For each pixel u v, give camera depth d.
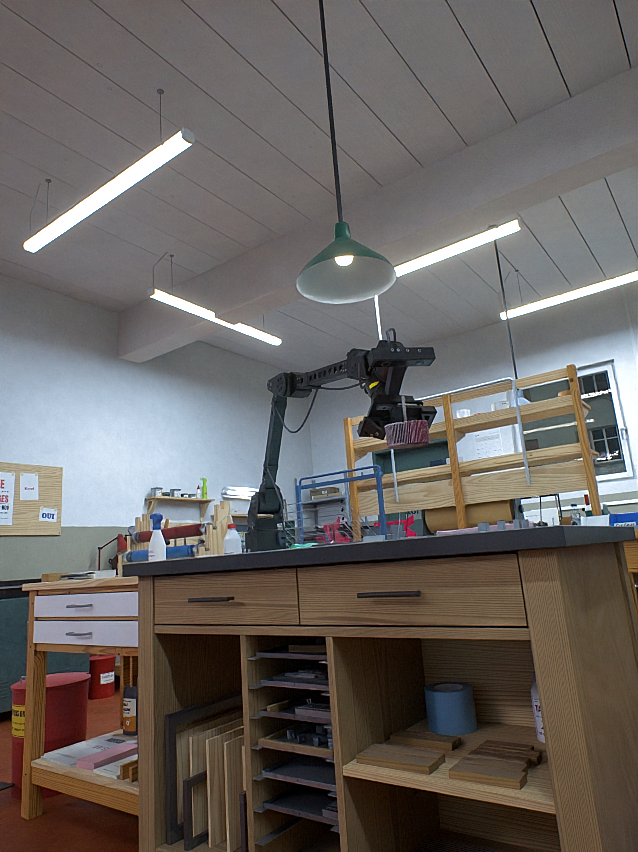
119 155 3.503
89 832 2.029
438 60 2.962
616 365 5.728
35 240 3.557
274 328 6.291
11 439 4.591
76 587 2.160
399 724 1.512
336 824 1.305
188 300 4.613
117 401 5.466
